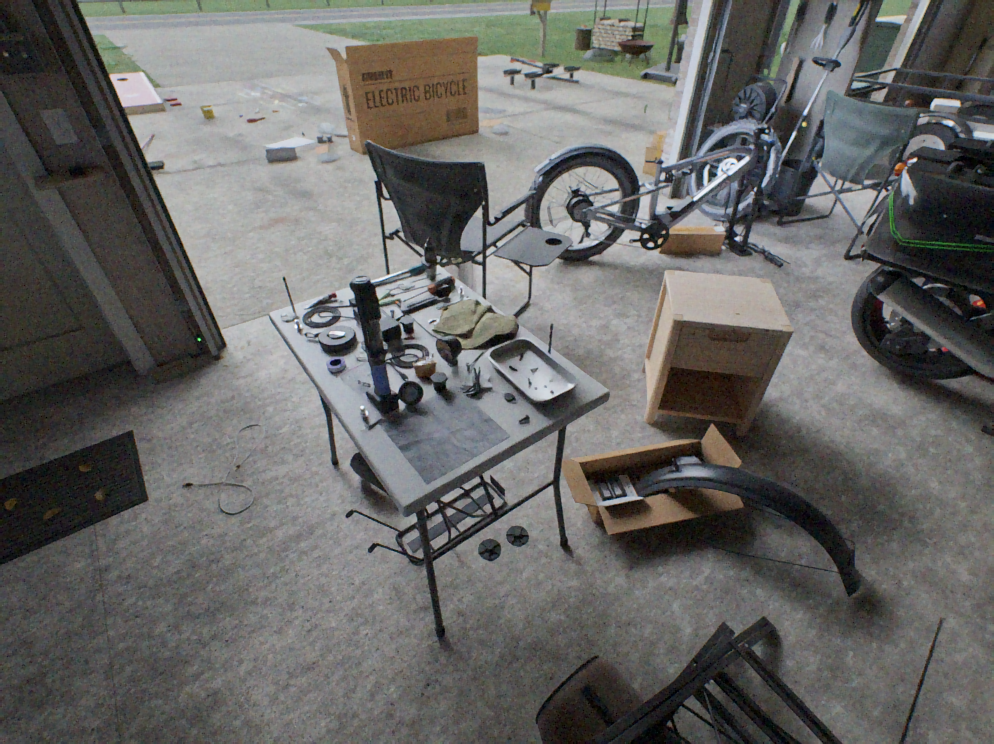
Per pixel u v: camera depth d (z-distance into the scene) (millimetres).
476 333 1413
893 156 4624
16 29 1616
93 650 1442
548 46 12505
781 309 1880
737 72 3944
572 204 3082
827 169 3406
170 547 1698
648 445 2016
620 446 2067
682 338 1870
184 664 1414
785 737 1177
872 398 2307
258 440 2083
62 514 1785
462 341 1413
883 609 1546
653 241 3289
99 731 1289
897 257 1882
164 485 1900
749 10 3658
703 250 3447
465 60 5427
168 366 2404
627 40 10184
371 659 1427
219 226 3791
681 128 3971
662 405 2130
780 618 1523
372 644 1458
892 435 2124
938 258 1773
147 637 1470
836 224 3881
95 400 2269
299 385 2358
